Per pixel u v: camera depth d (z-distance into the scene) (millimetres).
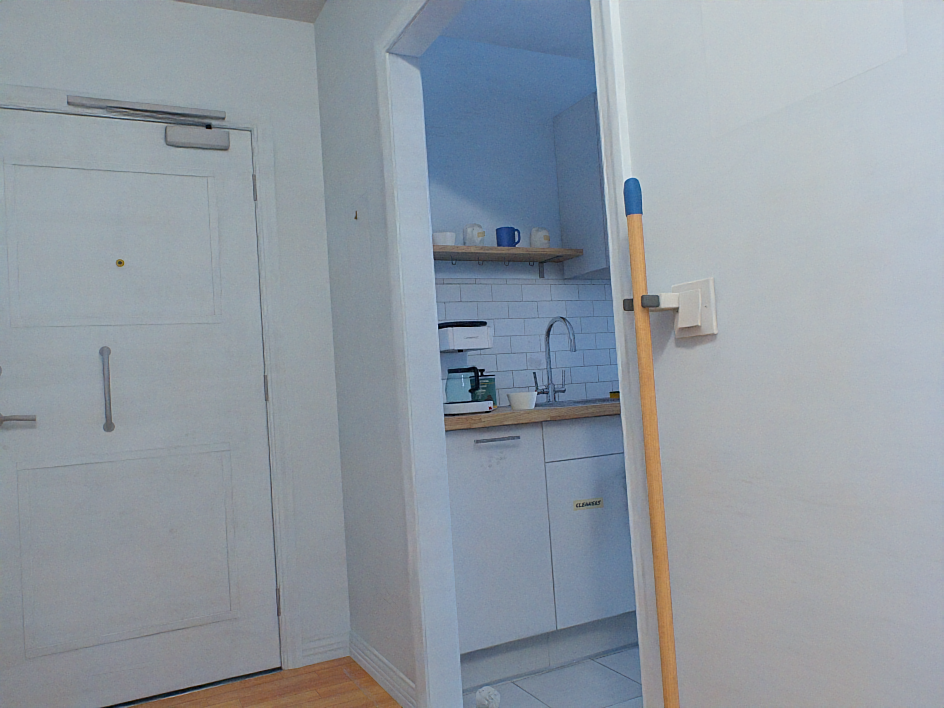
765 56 1014
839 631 950
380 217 2382
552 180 3347
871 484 902
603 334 3408
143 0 2683
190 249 2703
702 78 1119
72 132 2555
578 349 3340
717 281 1110
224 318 2741
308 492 2833
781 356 1012
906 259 851
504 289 3188
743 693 1099
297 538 2804
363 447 2636
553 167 3355
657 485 1151
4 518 2393
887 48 859
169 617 2592
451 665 2221
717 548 1133
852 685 937
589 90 3475
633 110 1263
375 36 2353
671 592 1230
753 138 1039
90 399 2526
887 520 885
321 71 2900
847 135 910
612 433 2688
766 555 1050
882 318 880
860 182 898
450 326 2535
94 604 2492
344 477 2858
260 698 2497
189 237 2704
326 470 2870
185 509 2638
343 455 2858
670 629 1143
